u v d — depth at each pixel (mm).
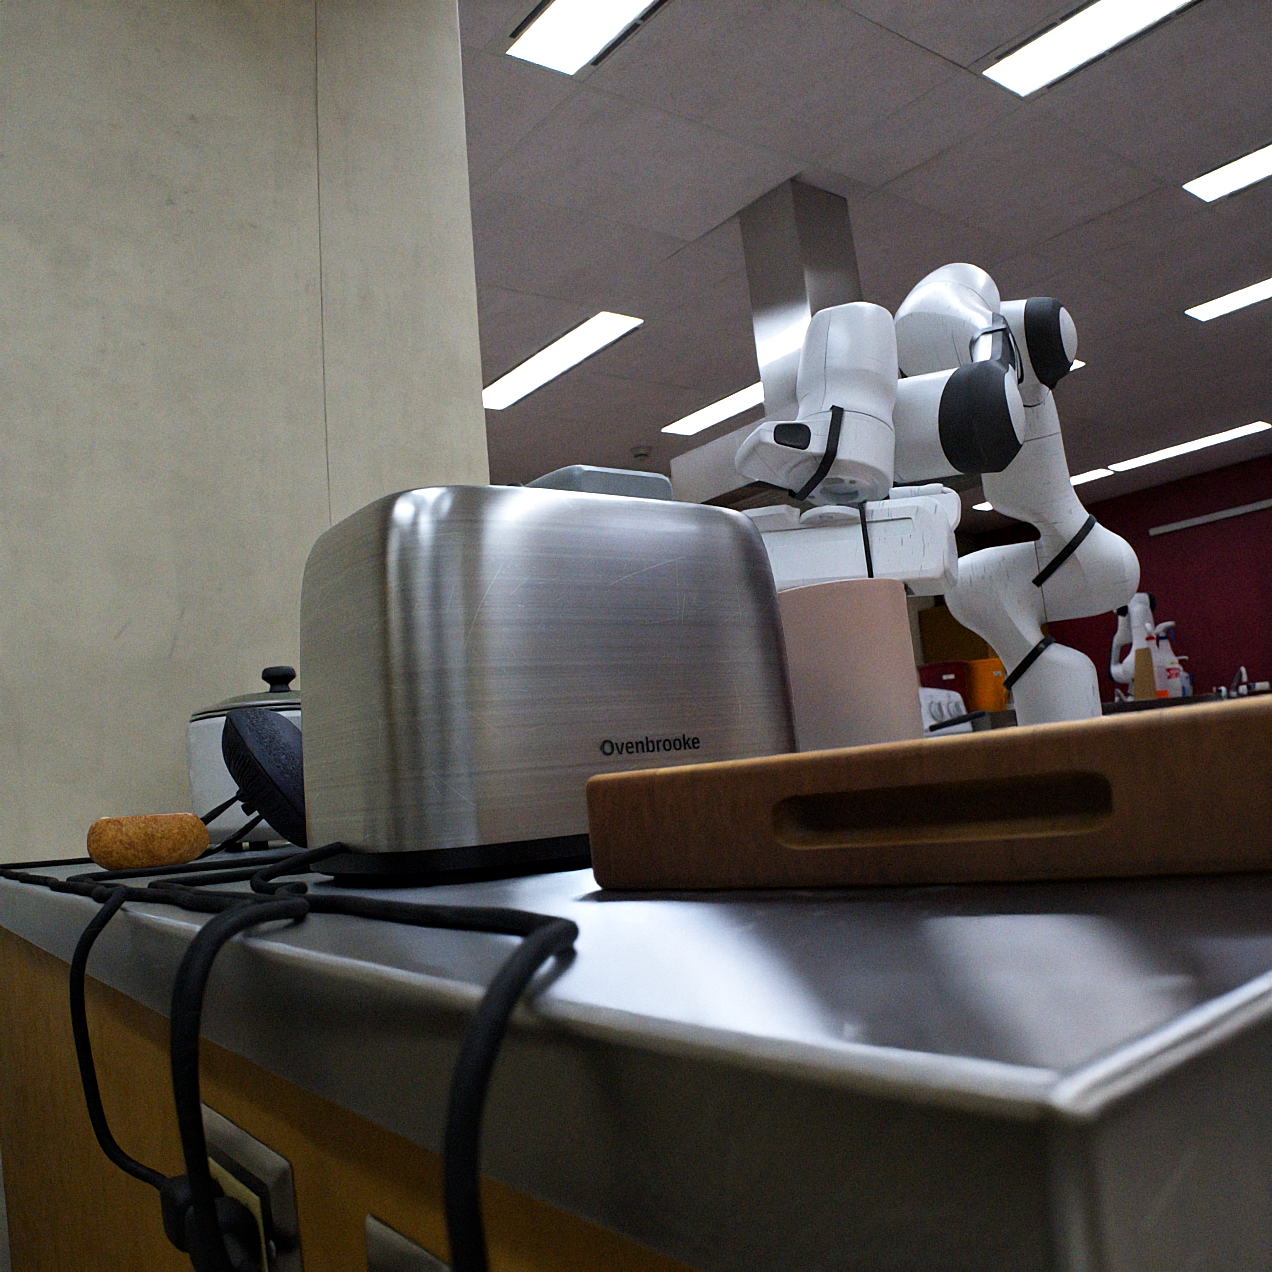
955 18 2617
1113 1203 115
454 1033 227
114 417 1424
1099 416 6168
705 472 3305
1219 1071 132
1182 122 3133
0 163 1376
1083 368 5335
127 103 1493
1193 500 7808
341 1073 277
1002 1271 121
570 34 2594
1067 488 1399
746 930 271
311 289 1624
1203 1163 127
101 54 1479
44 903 674
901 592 784
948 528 869
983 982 177
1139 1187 118
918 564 862
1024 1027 145
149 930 441
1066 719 1387
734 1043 161
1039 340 1254
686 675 589
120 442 1424
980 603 1447
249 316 1559
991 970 186
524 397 5153
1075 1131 116
